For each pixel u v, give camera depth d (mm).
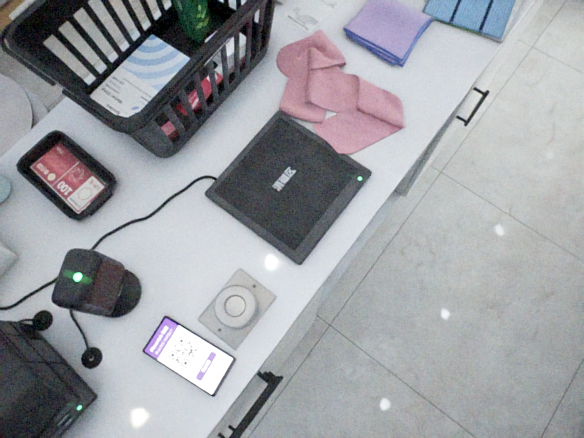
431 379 1589
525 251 1731
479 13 986
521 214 1780
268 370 1085
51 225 862
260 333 783
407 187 1652
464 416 1547
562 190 1808
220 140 912
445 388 1578
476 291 1686
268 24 884
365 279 1714
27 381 640
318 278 812
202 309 800
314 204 842
